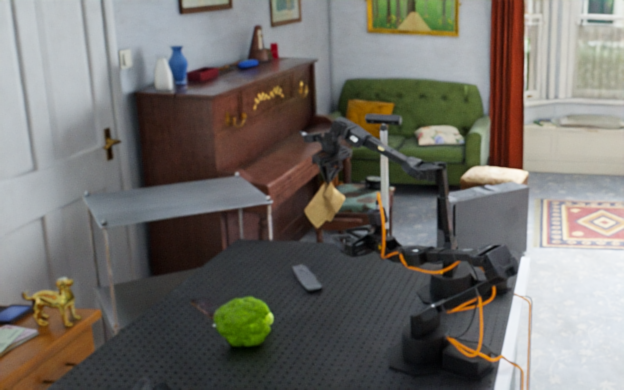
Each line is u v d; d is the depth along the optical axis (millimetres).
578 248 5165
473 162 5997
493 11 6368
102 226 2698
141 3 3637
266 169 3939
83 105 3238
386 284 2543
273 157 4155
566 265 4862
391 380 1960
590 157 7025
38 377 2152
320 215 2444
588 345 3836
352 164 6013
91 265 3340
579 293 4449
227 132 3806
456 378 1982
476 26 6535
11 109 2815
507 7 6375
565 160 7038
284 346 2107
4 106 2779
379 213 2049
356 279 2572
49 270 3070
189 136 3613
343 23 6524
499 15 6367
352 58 6600
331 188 2431
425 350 2014
